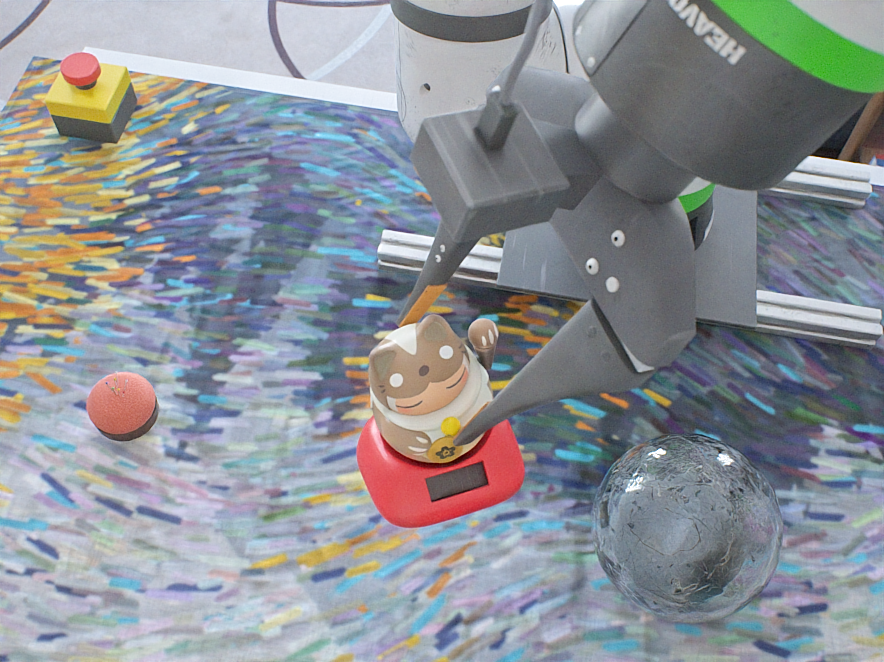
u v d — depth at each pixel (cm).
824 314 94.5
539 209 35.0
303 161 106.2
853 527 85.5
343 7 241.9
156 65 113.8
